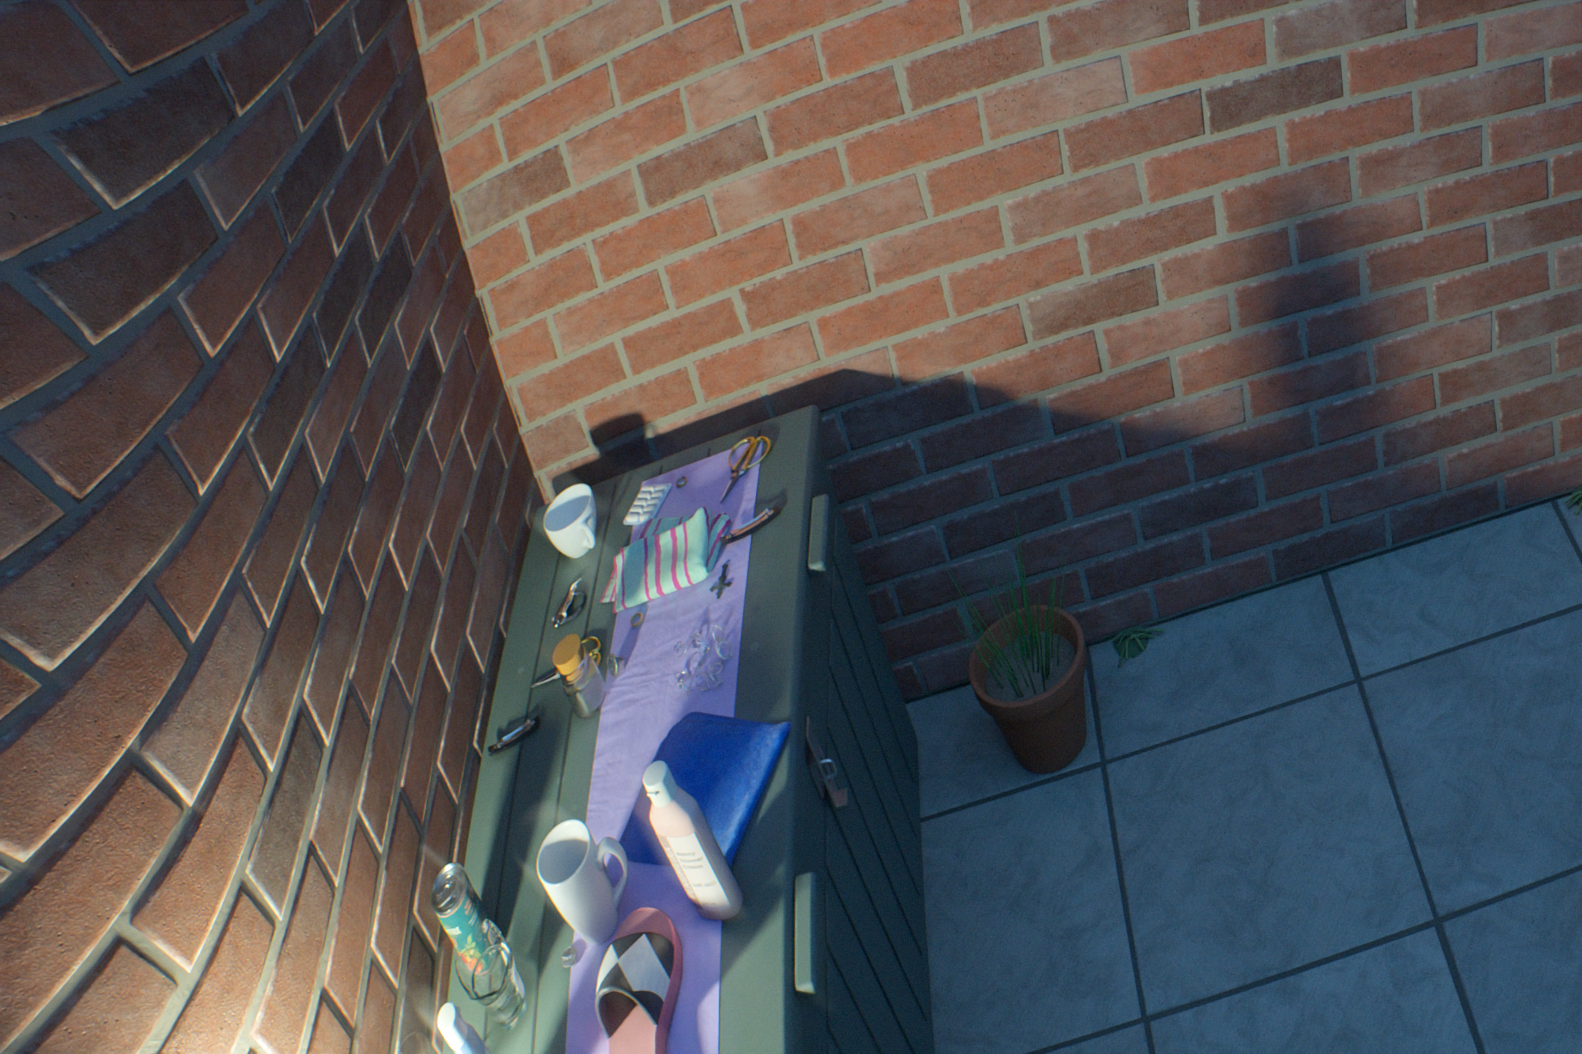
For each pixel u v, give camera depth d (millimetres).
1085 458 2363
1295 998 2038
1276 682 2469
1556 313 2542
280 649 1055
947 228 2080
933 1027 2012
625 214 1859
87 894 769
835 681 1862
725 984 1326
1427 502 2655
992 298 2163
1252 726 2402
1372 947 2094
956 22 1929
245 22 1075
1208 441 2431
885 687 2183
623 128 1794
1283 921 2130
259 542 1038
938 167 2028
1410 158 2294
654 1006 1257
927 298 2124
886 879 1918
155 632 862
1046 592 2469
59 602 787
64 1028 741
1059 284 2196
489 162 1711
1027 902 2170
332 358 1257
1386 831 2238
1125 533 2464
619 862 1434
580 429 1986
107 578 826
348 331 1311
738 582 1758
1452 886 2158
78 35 886
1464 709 2401
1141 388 2336
